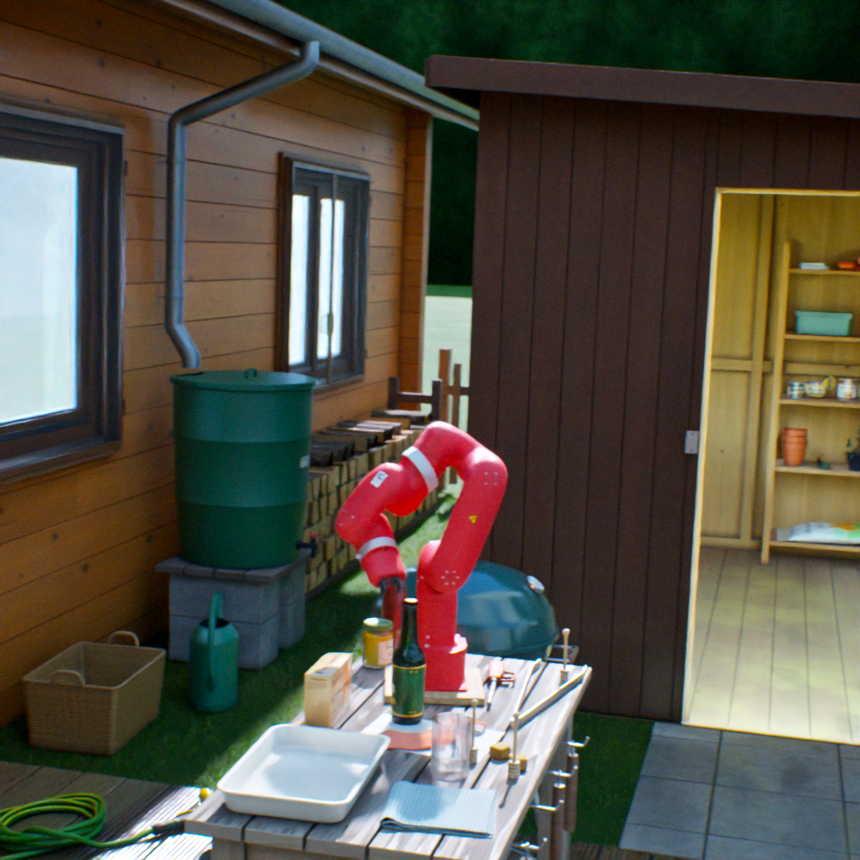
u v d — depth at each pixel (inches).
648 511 198.88
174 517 239.49
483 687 109.79
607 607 202.03
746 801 174.22
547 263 198.32
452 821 83.27
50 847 152.33
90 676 198.47
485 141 198.53
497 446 203.32
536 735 99.30
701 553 317.94
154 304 226.26
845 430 316.25
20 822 159.77
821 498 319.39
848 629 257.01
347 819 83.62
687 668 202.00
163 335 230.32
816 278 313.97
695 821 167.53
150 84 219.50
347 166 315.85
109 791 169.70
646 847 159.58
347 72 242.80
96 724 180.48
